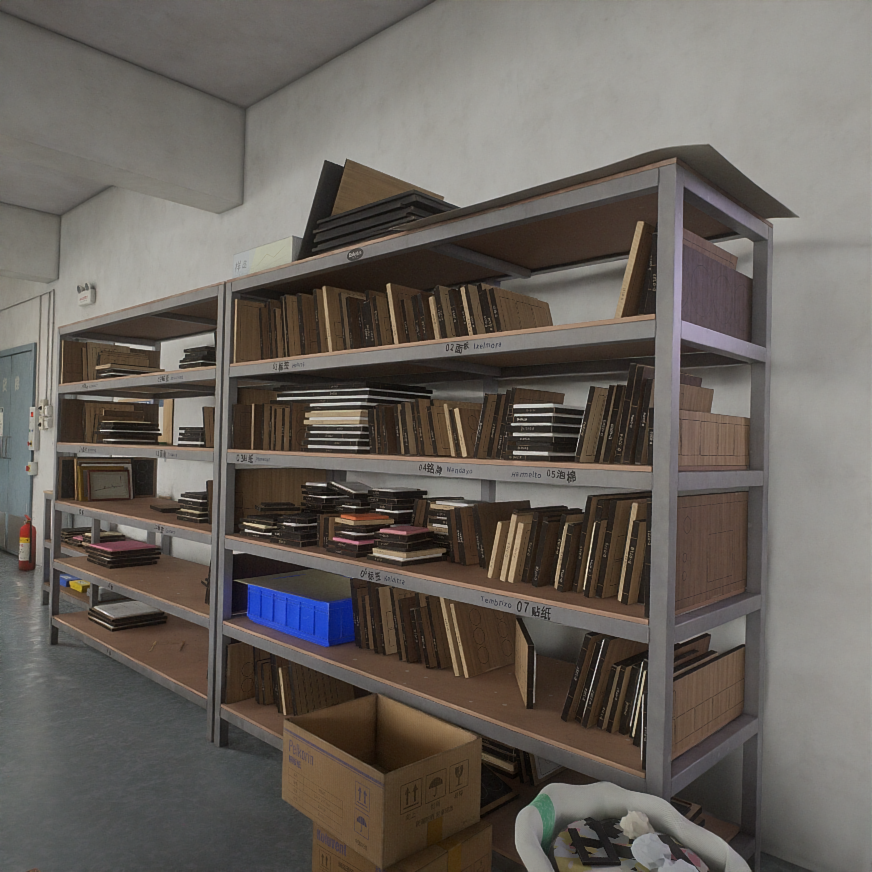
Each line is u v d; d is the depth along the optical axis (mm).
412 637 2294
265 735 2527
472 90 2985
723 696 1832
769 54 2155
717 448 1784
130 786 2419
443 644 2240
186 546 4599
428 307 2167
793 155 2101
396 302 2258
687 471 1649
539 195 1760
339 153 3596
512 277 2531
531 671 1894
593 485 1635
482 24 2955
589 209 1829
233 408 2750
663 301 1527
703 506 1729
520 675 2040
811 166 2066
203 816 2239
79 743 2749
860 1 1987
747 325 1921
